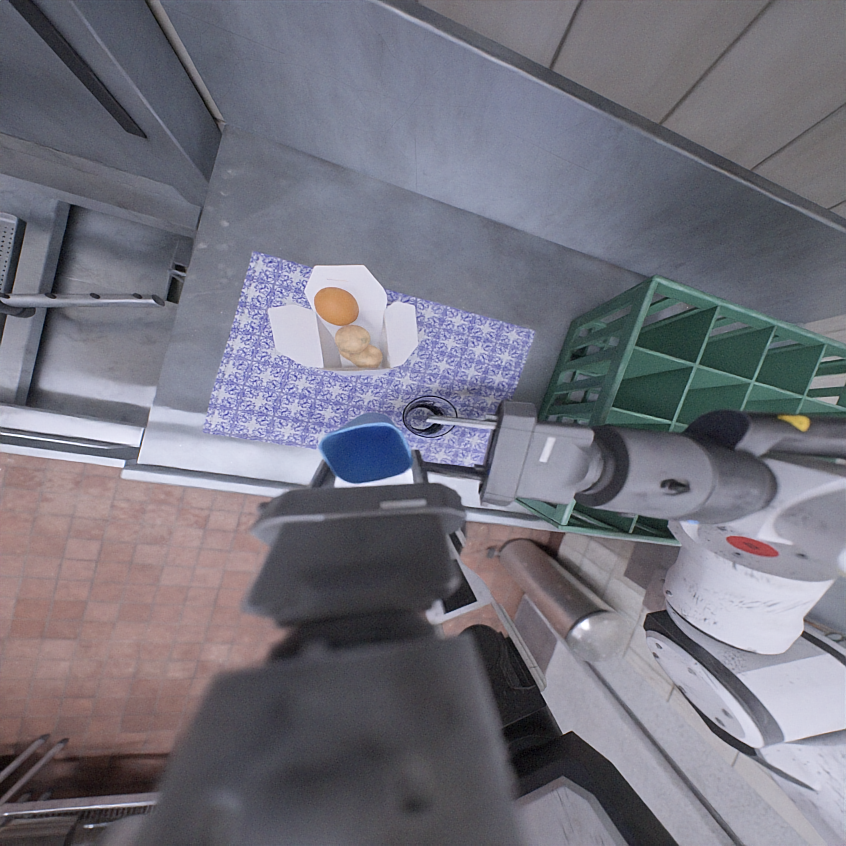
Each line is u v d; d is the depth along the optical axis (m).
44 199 0.354
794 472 0.121
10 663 1.110
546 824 0.202
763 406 0.382
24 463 1.033
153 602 1.176
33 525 1.065
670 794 0.707
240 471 0.361
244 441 0.357
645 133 0.249
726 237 0.338
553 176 0.303
